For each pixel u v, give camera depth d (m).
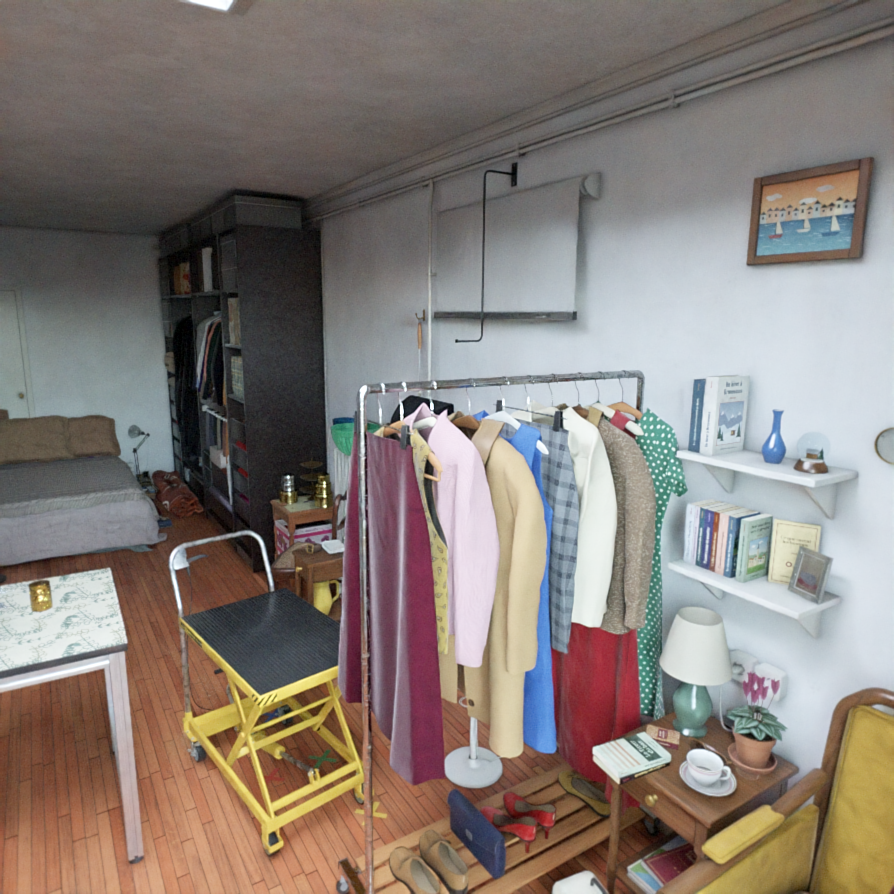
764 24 1.736
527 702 1.864
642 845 2.272
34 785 2.537
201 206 4.856
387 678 1.818
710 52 1.889
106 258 6.433
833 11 1.601
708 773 1.696
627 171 2.196
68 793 2.499
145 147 3.143
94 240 6.354
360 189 3.902
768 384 1.844
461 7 1.692
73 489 5.122
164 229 6.199
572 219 2.318
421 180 3.241
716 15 1.725
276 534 4.612
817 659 1.800
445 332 3.258
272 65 2.096
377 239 3.784
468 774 2.586
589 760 2.242
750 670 1.940
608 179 2.269
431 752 1.604
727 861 1.461
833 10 1.599
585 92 2.286
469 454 1.585
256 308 4.334
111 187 4.150
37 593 2.222
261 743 2.472
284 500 4.505
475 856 2.083
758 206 1.784
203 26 1.815
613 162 2.243
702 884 1.416
